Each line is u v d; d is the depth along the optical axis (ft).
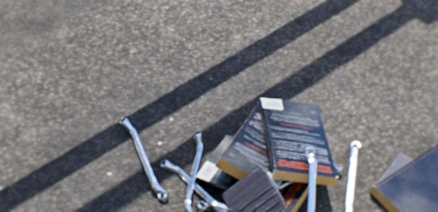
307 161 4.322
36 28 5.396
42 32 5.370
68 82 5.048
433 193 4.432
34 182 4.486
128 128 4.744
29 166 4.564
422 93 5.091
